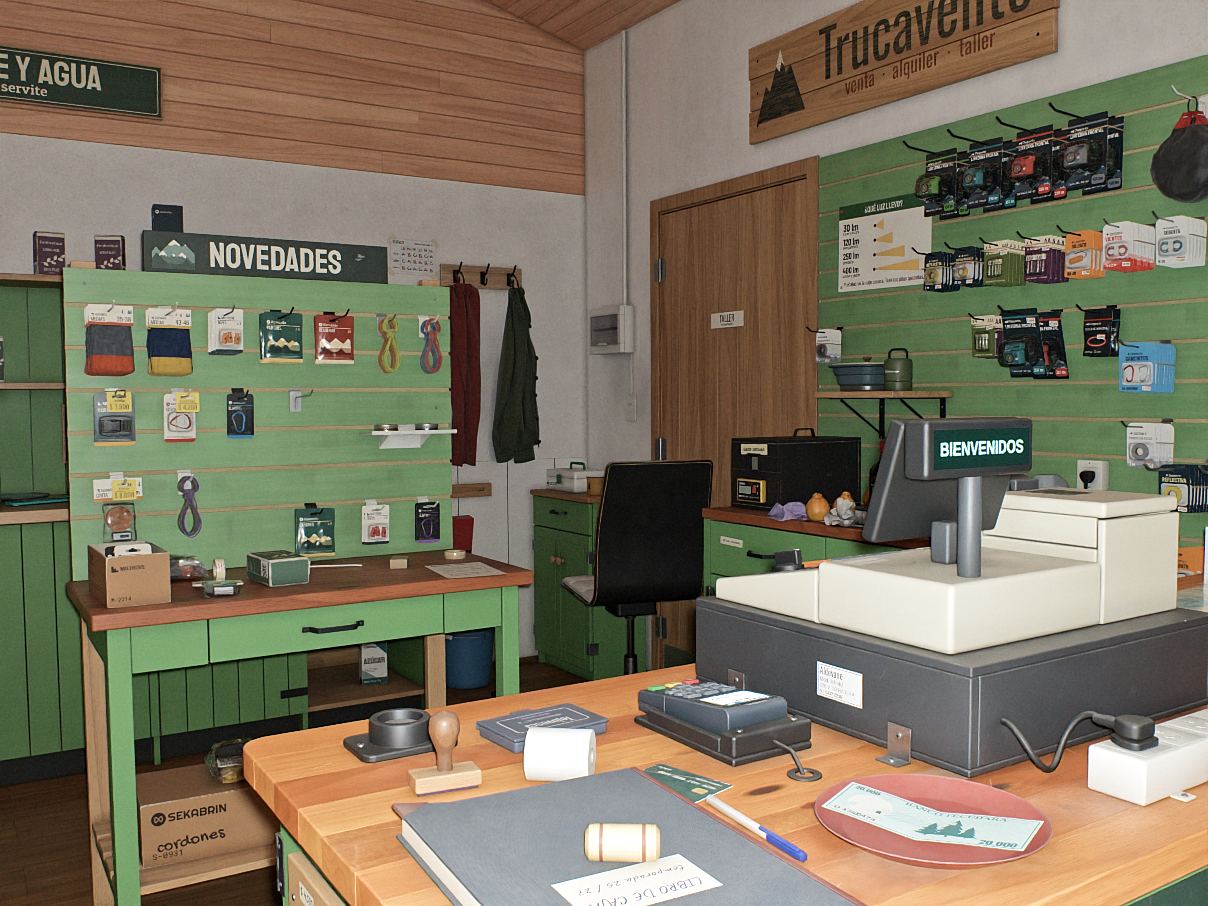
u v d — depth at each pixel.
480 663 4.550
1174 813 0.861
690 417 4.418
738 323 4.132
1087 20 2.847
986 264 2.980
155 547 2.318
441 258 4.684
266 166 4.261
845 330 3.627
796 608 1.136
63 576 3.407
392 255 4.561
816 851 0.799
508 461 4.903
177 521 2.569
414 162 4.597
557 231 4.990
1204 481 2.505
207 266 2.615
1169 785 0.893
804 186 3.800
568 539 4.691
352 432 2.825
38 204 3.830
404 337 2.892
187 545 2.612
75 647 3.434
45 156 3.835
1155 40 2.690
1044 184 2.853
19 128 3.785
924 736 0.973
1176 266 2.600
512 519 4.927
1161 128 2.667
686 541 3.824
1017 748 0.966
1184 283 2.633
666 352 4.547
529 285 4.923
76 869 2.788
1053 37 2.911
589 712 1.110
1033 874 0.755
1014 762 0.965
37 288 3.826
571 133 5.011
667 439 4.562
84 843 2.954
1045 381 2.992
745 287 4.094
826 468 3.453
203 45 4.111
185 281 2.583
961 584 0.971
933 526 1.088
